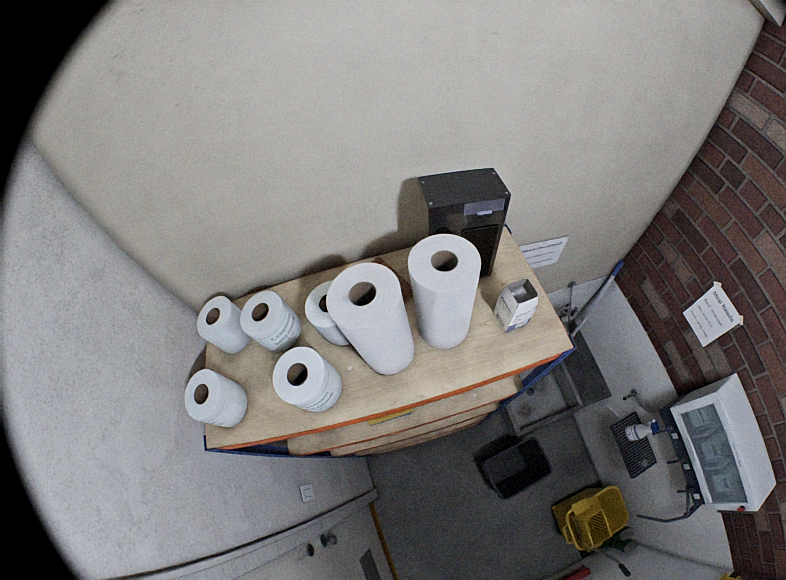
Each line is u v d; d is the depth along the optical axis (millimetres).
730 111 495
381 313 375
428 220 476
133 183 295
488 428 2159
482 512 1827
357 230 645
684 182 803
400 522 1779
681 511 1024
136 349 385
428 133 485
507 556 1640
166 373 465
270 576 548
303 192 502
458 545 1695
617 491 1518
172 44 168
